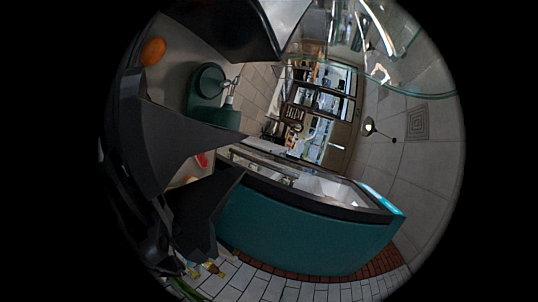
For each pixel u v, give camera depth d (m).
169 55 0.082
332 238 0.317
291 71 3.238
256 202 0.397
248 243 0.423
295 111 3.382
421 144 0.579
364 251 0.262
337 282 0.231
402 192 0.766
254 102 2.012
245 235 0.424
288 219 0.365
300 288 0.231
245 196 0.410
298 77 3.780
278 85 2.736
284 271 0.376
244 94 1.639
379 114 1.945
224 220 0.456
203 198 0.058
